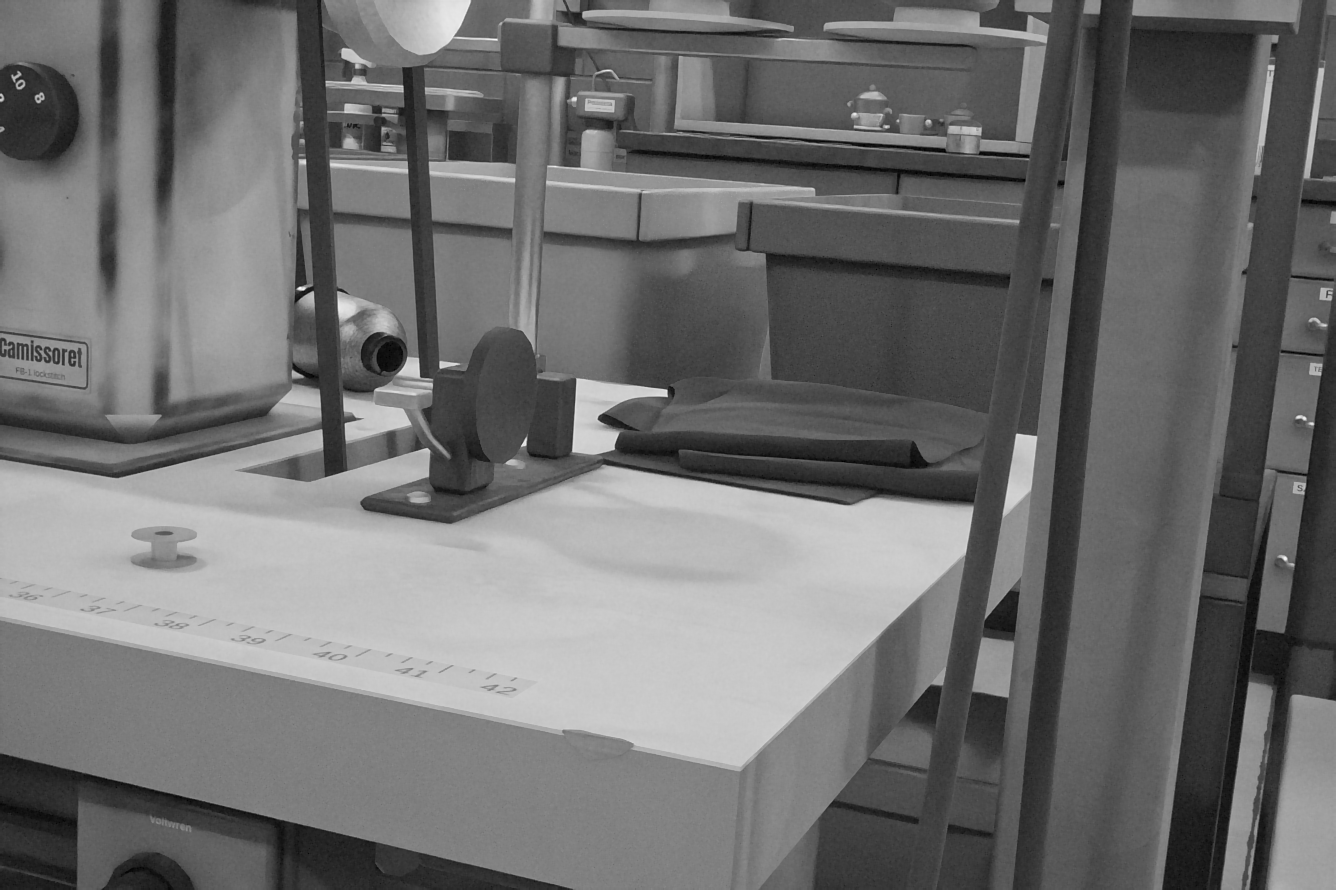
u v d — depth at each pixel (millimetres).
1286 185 1285
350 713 447
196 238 719
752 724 439
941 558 632
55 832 808
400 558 578
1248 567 1334
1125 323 509
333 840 523
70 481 657
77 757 482
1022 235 394
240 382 761
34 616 487
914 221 1422
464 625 507
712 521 666
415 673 460
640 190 1526
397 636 492
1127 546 518
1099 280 386
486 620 514
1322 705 842
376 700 444
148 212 696
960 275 1433
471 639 494
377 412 855
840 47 865
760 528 660
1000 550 720
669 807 418
